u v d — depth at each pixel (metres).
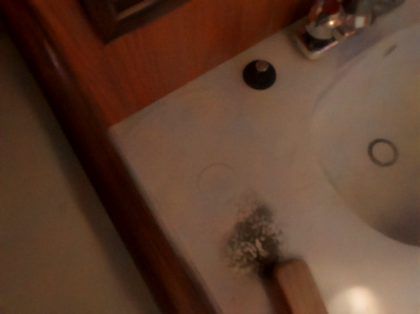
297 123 0.374
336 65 0.400
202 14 0.294
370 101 0.531
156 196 0.347
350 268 0.323
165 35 0.289
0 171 0.170
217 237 0.333
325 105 0.499
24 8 0.157
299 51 0.405
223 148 0.364
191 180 0.352
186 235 0.334
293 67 0.397
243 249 0.329
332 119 0.520
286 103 0.382
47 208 0.164
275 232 0.334
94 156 0.130
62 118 0.137
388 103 0.532
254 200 0.345
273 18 0.377
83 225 0.161
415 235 0.420
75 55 0.247
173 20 0.278
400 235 0.433
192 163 0.358
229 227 0.336
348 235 0.333
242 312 0.310
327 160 0.501
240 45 0.387
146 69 0.316
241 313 0.310
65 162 0.171
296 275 0.289
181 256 0.135
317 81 0.392
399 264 0.324
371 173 0.497
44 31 0.157
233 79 0.392
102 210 0.163
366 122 0.523
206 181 0.352
